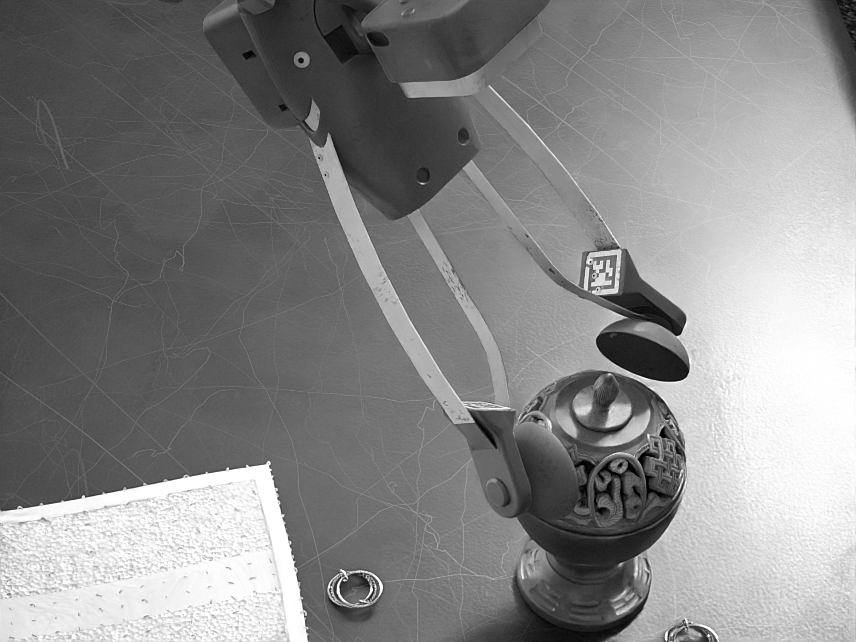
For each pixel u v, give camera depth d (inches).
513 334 39.68
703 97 44.76
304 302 40.19
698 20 46.66
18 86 44.63
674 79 45.16
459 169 30.79
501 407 31.23
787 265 41.16
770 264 41.17
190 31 46.05
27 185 42.42
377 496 36.84
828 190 42.81
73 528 35.99
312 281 40.60
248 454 37.47
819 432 38.09
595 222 32.76
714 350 39.47
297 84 29.53
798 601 35.38
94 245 41.22
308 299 40.25
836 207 42.45
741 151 43.55
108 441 37.64
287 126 31.33
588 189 42.60
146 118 43.95
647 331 32.59
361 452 37.55
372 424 38.02
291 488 36.93
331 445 37.65
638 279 32.71
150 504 36.38
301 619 34.71
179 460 37.35
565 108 44.40
